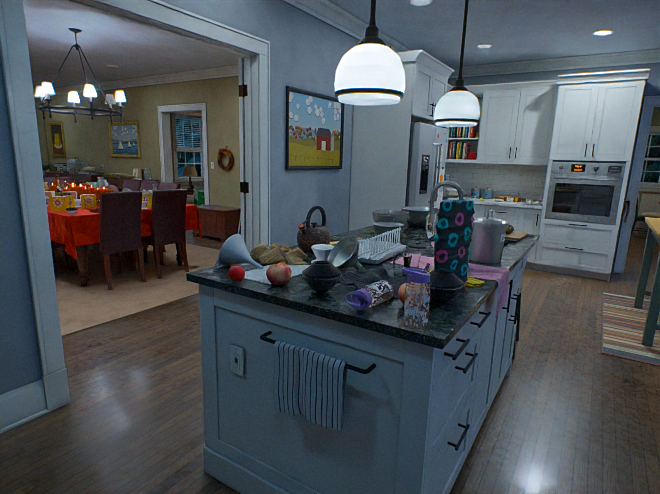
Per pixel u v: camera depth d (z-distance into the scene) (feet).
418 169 14.137
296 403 4.637
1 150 6.354
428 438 4.150
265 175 11.340
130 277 15.401
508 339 8.118
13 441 6.626
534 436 7.123
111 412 7.436
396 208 14.526
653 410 7.989
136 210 14.285
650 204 28.280
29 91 6.509
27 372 7.087
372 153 14.677
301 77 12.130
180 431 6.983
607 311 13.294
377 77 4.819
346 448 4.662
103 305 12.528
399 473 4.299
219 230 22.211
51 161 33.558
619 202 16.068
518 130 18.398
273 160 11.605
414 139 13.933
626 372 9.432
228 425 5.734
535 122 18.016
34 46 18.619
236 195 23.096
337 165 14.396
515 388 8.624
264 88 10.846
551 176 17.164
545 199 17.420
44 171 32.667
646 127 16.857
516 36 15.055
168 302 12.942
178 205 15.556
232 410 5.635
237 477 5.708
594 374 9.299
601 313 13.155
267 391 5.203
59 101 31.430
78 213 13.767
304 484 5.118
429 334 3.789
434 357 3.925
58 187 18.380
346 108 14.409
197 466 6.212
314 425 4.867
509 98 18.408
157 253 15.257
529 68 18.715
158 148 26.063
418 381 4.006
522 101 18.130
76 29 15.700
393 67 4.877
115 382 8.405
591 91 15.996
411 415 4.110
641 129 16.953
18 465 6.128
